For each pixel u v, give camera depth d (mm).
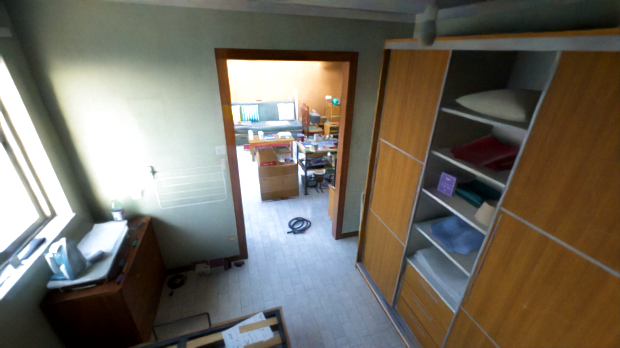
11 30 1518
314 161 4134
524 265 1119
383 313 2260
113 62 1752
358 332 2102
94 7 1609
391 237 2096
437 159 1675
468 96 1364
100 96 1807
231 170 2327
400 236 1975
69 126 1822
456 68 1428
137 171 2090
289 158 4101
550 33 899
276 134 5521
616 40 751
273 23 1957
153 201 2233
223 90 2030
